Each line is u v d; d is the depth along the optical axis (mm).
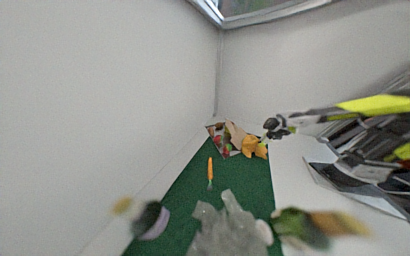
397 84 555
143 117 367
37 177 234
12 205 230
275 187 489
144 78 333
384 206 465
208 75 739
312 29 563
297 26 574
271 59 675
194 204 421
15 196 227
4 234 239
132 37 286
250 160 614
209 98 884
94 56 239
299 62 634
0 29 181
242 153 659
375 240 399
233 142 680
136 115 343
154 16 323
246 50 705
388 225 435
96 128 269
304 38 584
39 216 258
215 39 689
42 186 242
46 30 201
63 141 238
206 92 791
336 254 359
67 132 238
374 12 505
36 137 216
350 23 528
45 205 257
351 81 609
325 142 762
